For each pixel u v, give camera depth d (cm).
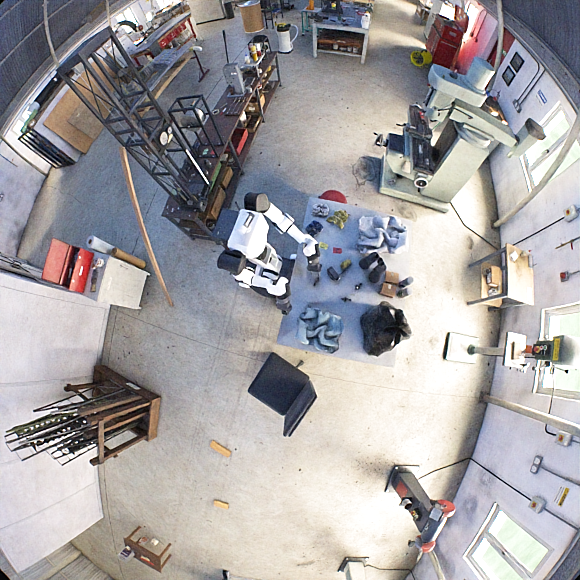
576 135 73.3
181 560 198.2
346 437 235.3
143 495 228.0
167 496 228.0
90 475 216.7
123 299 238.9
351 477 224.1
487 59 230.7
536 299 179.3
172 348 268.3
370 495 216.1
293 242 281.9
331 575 185.3
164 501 226.1
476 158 176.6
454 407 229.2
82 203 333.3
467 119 149.0
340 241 198.8
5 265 154.0
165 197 310.9
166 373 262.9
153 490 230.1
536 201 182.1
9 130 201.5
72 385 204.5
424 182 199.4
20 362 132.7
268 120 324.8
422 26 405.0
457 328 247.7
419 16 429.6
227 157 260.3
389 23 403.5
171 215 219.3
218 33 428.9
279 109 328.7
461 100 143.3
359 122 313.3
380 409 238.6
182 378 260.6
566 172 122.0
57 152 314.0
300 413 162.5
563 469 69.7
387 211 281.5
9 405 106.9
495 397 212.5
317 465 230.7
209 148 232.7
